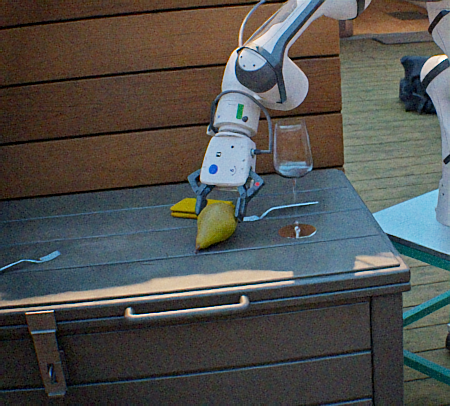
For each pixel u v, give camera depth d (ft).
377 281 4.848
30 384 4.618
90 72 6.333
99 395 4.738
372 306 4.953
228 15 6.460
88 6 6.182
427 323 8.451
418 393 7.198
